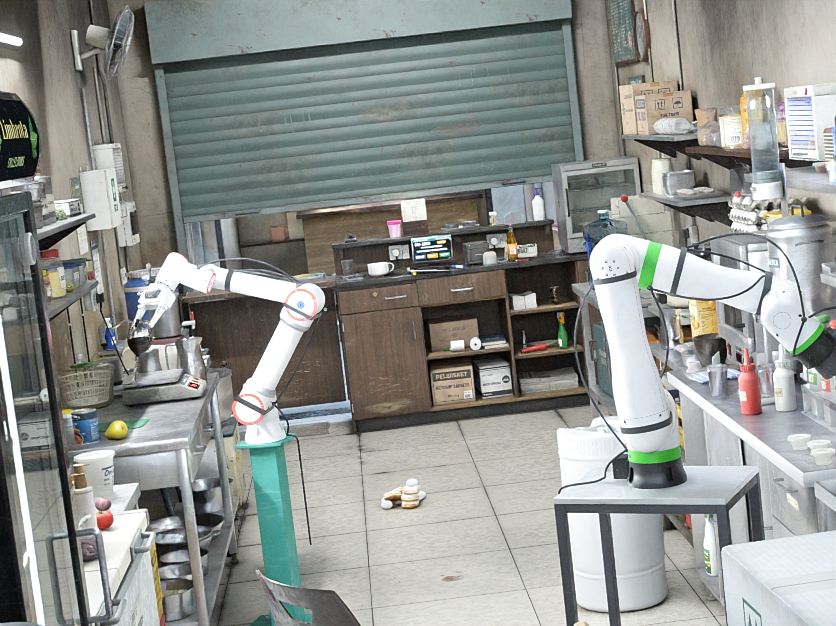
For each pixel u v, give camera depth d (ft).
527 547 22.695
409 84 33.902
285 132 33.839
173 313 22.689
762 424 15.745
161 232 34.131
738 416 16.243
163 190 34.033
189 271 19.156
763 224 20.306
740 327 17.796
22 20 23.842
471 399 32.627
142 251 34.157
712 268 13.522
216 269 19.511
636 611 19.376
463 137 34.001
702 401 17.449
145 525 14.677
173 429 19.107
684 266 13.492
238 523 25.083
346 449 30.907
